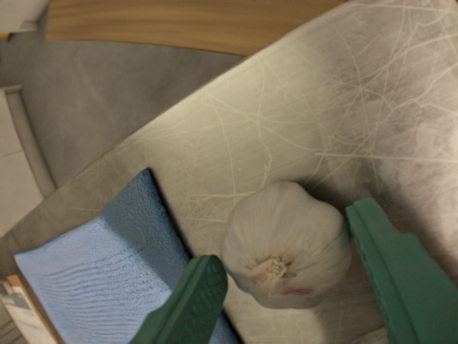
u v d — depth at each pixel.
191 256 0.167
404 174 0.104
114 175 0.177
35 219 0.251
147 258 0.179
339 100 0.109
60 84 1.499
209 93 0.133
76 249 0.216
